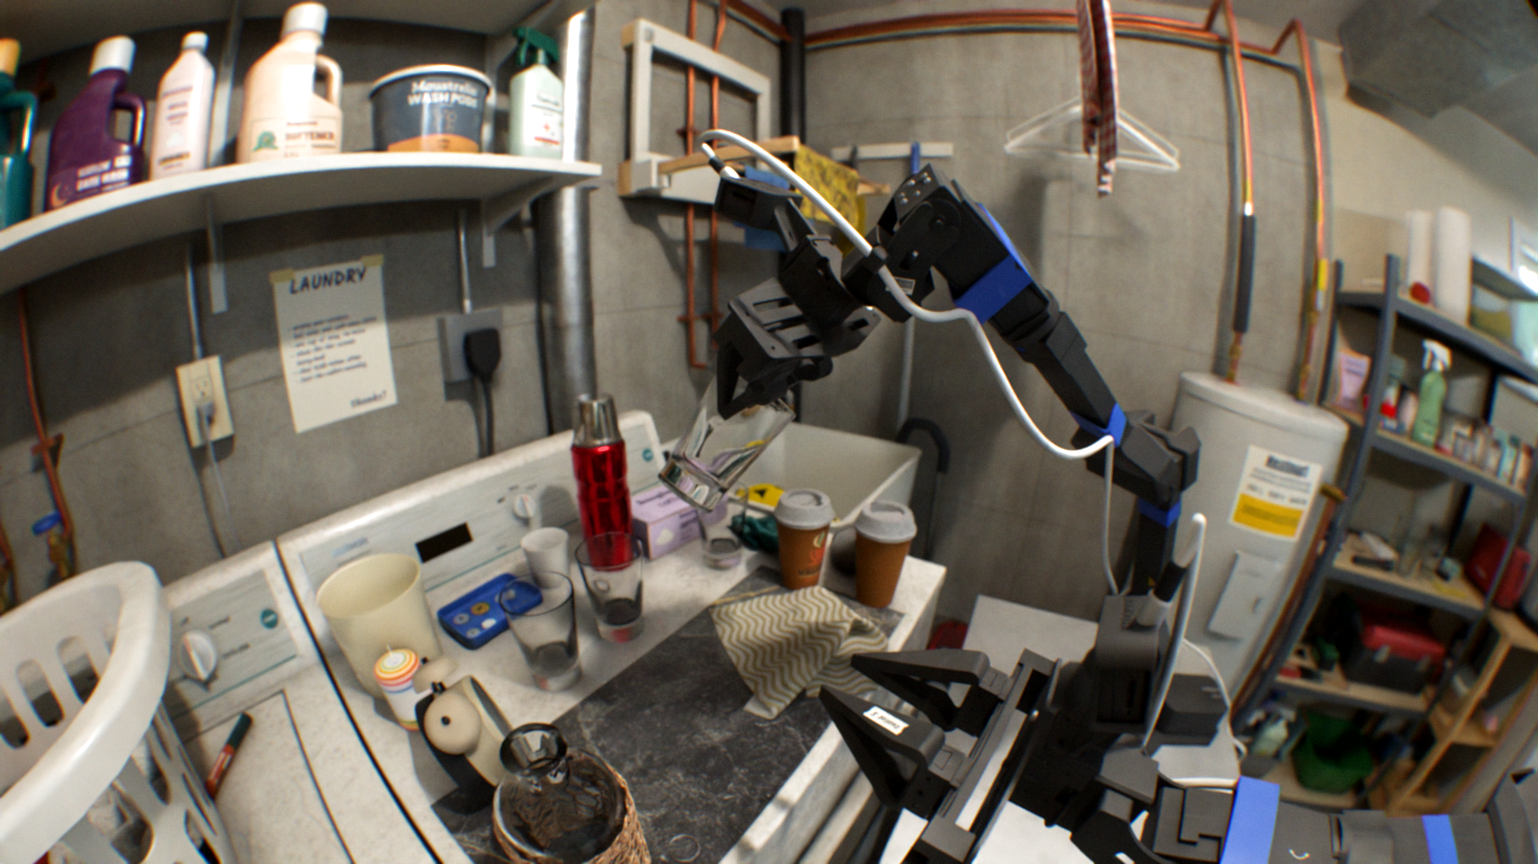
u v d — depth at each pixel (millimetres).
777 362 293
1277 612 712
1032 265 1238
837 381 1722
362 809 290
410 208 651
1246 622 718
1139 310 1097
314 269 544
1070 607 1459
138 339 319
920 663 261
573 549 742
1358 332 678
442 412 808
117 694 96
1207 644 797
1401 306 429
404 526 570
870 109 1326
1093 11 450
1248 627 716
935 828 168
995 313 280
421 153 445
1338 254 657
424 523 593
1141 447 319
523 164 566
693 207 1219
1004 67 1052
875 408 1673
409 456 768
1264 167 723
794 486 1643
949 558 1677
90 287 224
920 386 1558
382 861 252
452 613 563
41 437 179
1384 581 566
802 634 547
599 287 1045
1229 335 954
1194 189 883
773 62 1311
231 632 359
